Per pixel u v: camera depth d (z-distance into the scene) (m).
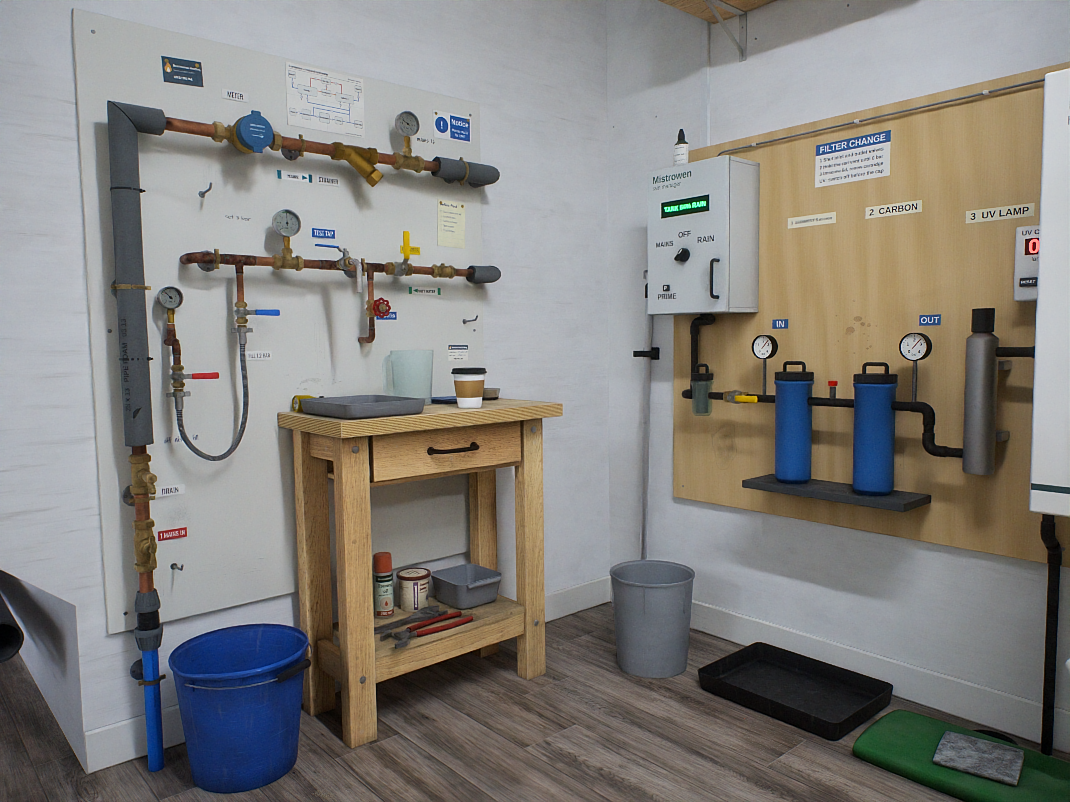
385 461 1.810
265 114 1.869
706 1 2.120
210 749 1.601
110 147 1.594
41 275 1.599
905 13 1.900
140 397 1.636
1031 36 1.705
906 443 1.947
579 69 2.557
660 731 1.853
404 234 2.016
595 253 2.649
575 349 2.610
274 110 1.883
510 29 2.362
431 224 2.193
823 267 2.083
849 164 2.012
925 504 1.889
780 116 2.168
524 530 2.107
